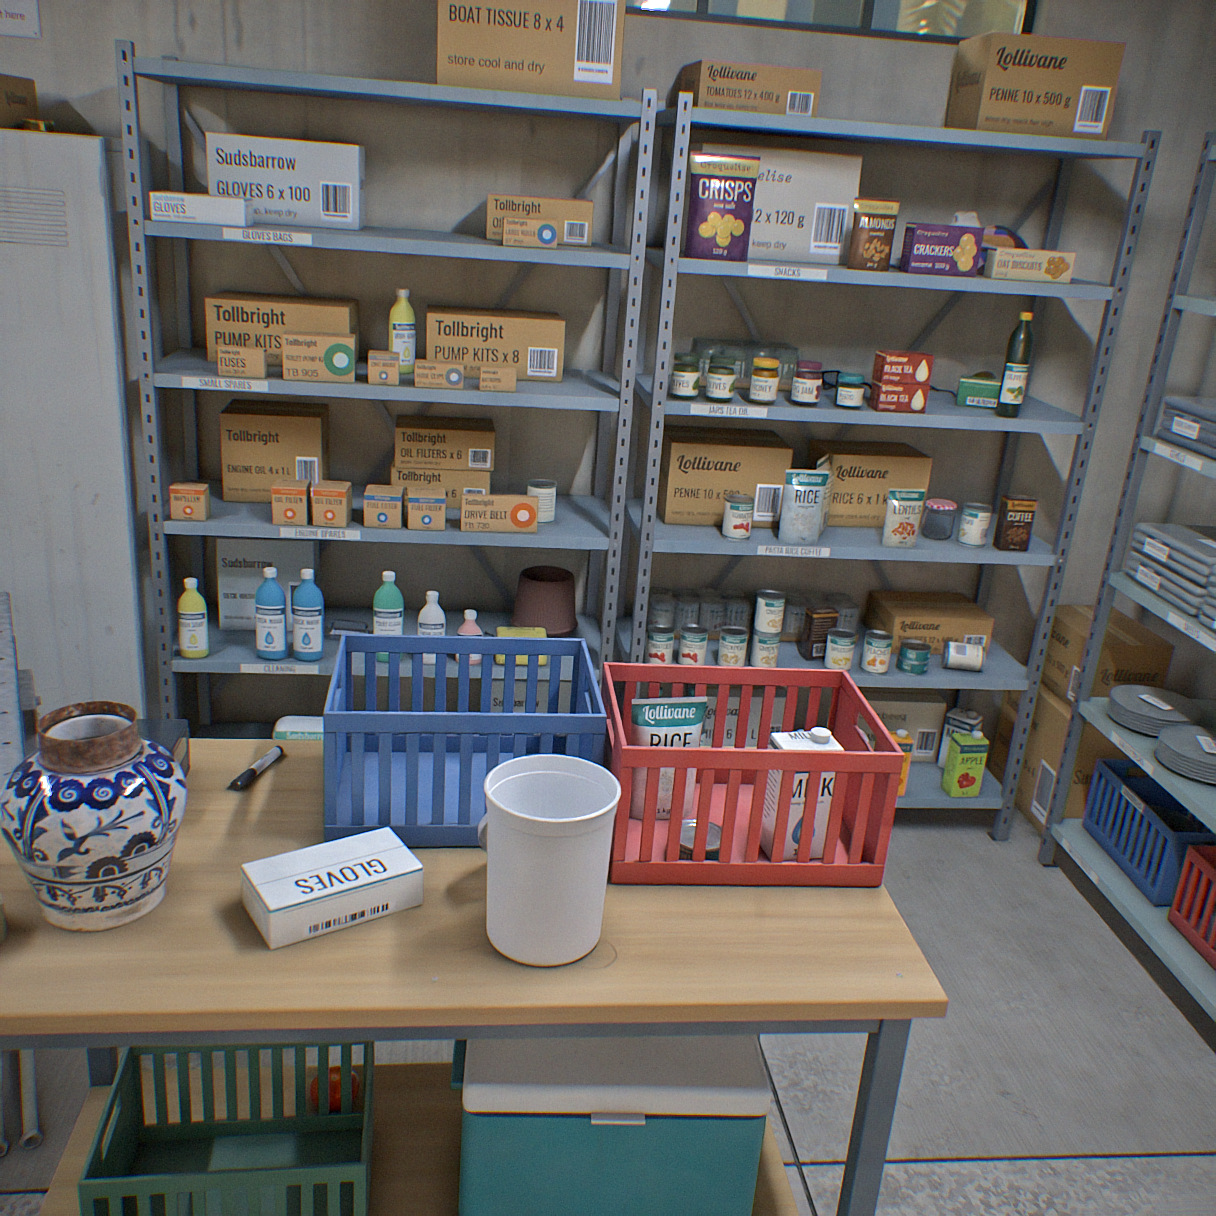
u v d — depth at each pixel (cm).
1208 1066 271.4
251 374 288.7
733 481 326.9
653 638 326.0
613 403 299.8
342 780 190.0
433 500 304.7
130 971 144.2
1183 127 336.4
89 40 299.1
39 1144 226.5
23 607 302.8
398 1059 254.0
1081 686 329.2
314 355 288.8
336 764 167.8
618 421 301.3
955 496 368.0
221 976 144.5
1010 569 379.0
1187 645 365.9
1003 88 295.8
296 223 295.0
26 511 294.4
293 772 192.9
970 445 362.7
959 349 351.7
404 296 304.7
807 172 300.6
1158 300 353.2
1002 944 309.5
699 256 291.7
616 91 280.7
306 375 290.1
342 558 353.3
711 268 290.7
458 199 321.6
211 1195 194.4
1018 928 316.9
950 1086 258.7
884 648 333.9
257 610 311.1
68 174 269.1
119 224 283.1
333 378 291.5
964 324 349.2
